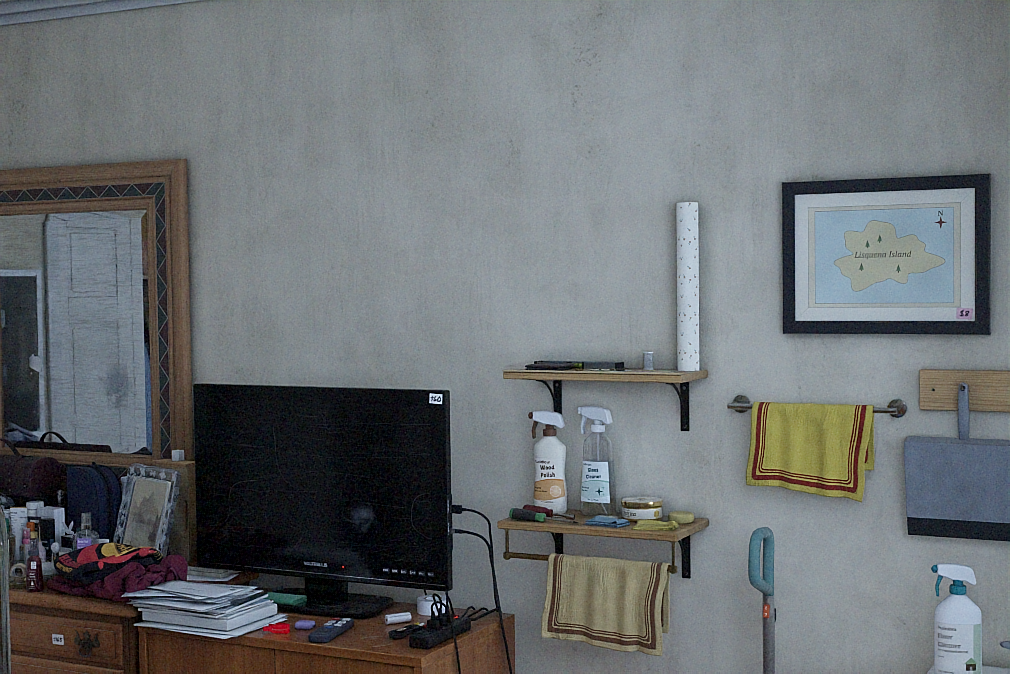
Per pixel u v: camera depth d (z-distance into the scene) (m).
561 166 3.635
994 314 3.179
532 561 3.722
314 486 3.741
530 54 3.660
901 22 3.241
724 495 3.479
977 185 3.158
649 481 3.566
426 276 3.827
